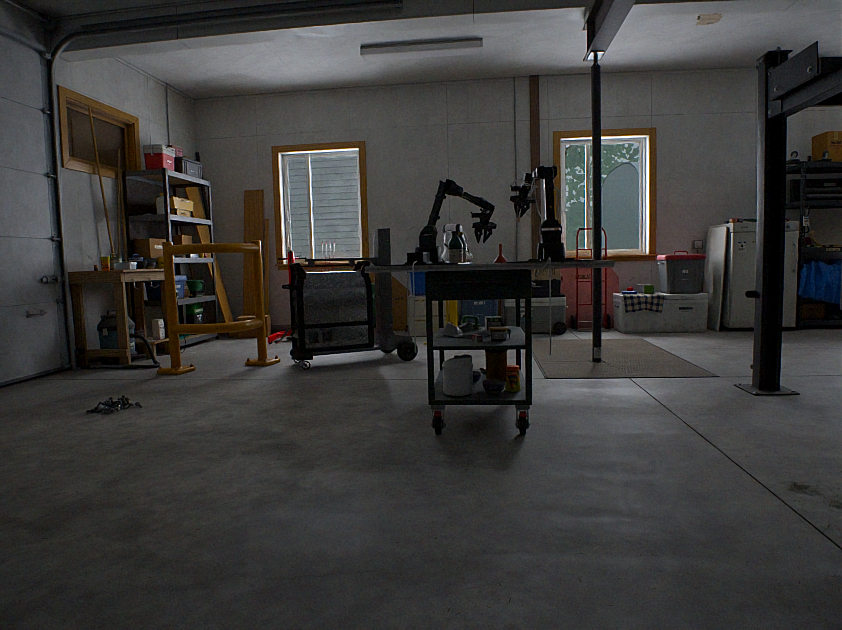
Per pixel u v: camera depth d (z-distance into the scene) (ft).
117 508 6.326
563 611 4.268
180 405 11.169
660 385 11.764
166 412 10.638
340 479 7.112
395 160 22.403
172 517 6.084
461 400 8.761
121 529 5.801
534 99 21.461
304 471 7.418
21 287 13.857
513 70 20.813
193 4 14.456
